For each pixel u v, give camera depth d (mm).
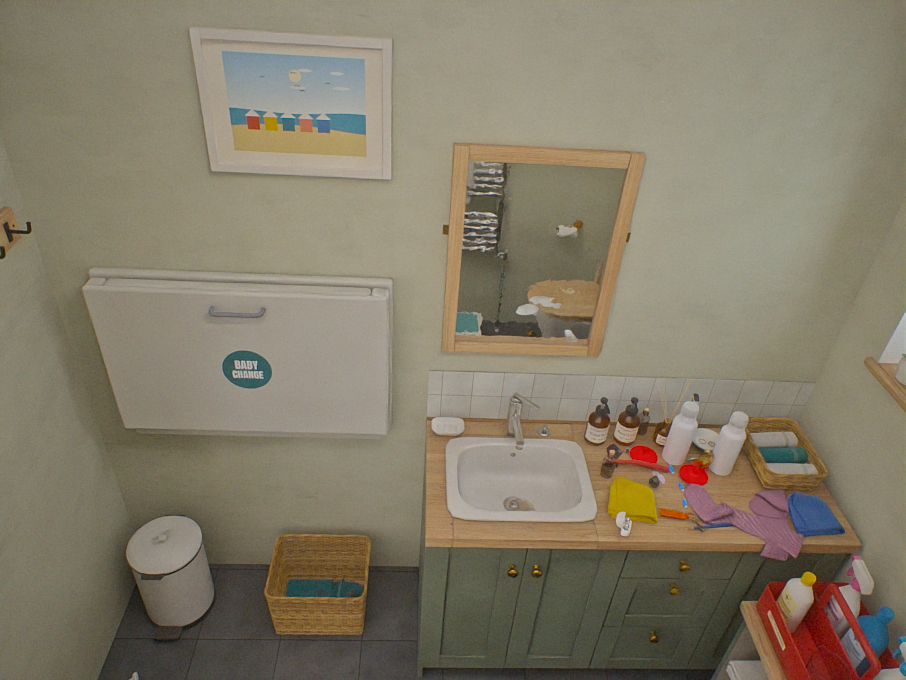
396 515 2601
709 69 1655
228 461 2405
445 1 1550
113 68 1617
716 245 1943
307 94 1655
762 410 2316
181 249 1905
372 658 2465
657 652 2343
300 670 2414
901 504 1845
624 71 1652
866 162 1807
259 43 1583
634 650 2331
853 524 2041
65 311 2016
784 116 1728
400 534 2669
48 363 1962
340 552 2636
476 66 1636
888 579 1885
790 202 1870
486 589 2098
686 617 2206
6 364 1760
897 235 1895
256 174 1782
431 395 2237
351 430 2188
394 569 2775
